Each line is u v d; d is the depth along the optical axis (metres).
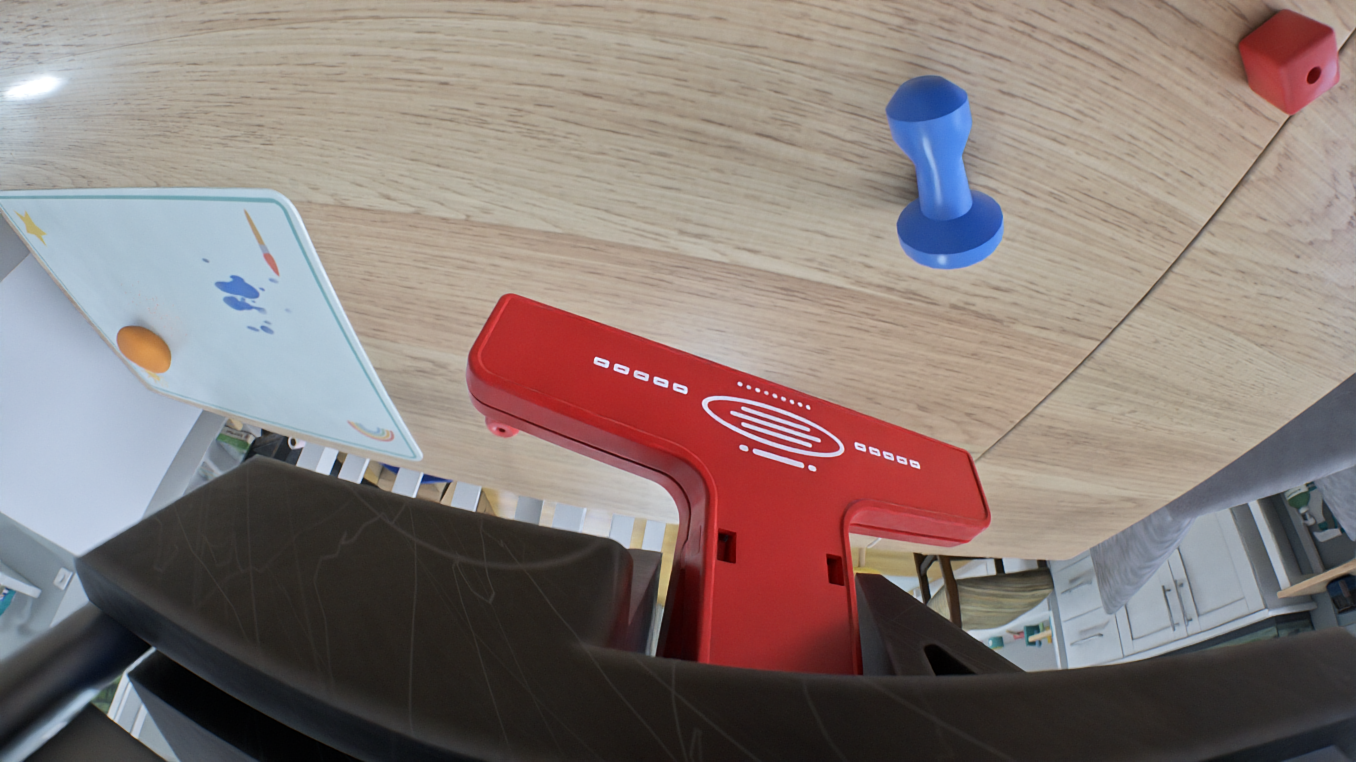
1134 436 0.294
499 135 0.192
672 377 0.080
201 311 0.309
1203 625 1.047
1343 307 0.166
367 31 0.157
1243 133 0.126
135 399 0.743
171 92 0.171
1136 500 0.370
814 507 0.072
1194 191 0.153
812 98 0.166
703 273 0.238
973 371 0.265
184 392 0.434
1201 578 1.115
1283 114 0.113
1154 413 0.271
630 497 0.444
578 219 0.222
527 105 0.181
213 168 0.208
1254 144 0.127
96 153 0.197
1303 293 0.169
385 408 0.377
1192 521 0.501
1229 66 0.111
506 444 0.397
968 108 0.134
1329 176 0.121
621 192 0.209
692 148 0.189
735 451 0.074
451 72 0.171
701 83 0.168
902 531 0.081
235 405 0.431
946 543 0.085
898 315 0.242
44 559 1.255
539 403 0.067
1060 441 0.308
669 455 0.070
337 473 2.104
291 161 0.205
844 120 0.171
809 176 0.192
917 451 0.089
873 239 0.210
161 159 0.203
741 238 0.220
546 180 0.207
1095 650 1.474
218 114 0.183
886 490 0.079
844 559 0.067
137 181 0.215
